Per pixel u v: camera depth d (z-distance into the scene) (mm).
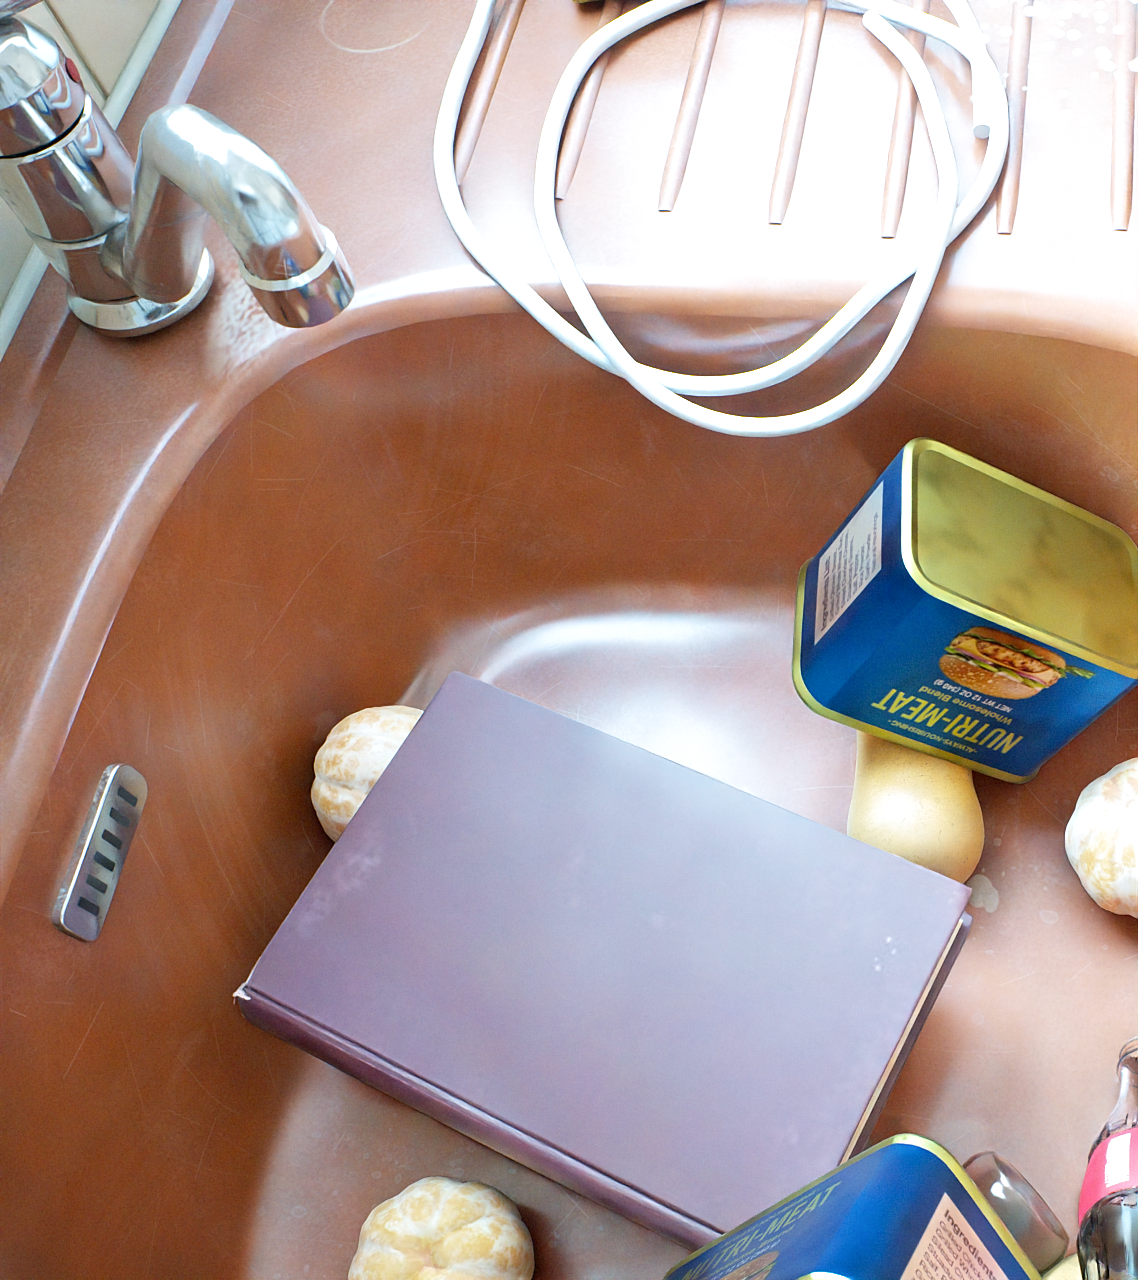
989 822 606
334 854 513
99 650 455
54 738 437
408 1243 480
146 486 475
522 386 547
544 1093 471
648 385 519
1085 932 584
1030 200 523
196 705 504
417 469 570
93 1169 454
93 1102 455
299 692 565
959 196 524
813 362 513
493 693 535
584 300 504
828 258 511
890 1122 552
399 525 586
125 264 439
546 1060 476
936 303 504
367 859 511
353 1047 483
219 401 492
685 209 523
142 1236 475
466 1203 489
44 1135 432
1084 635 519
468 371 537
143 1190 478
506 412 558
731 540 625
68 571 457
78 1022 448
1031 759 569
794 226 519
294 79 561
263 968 497
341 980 493
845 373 532
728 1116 463
